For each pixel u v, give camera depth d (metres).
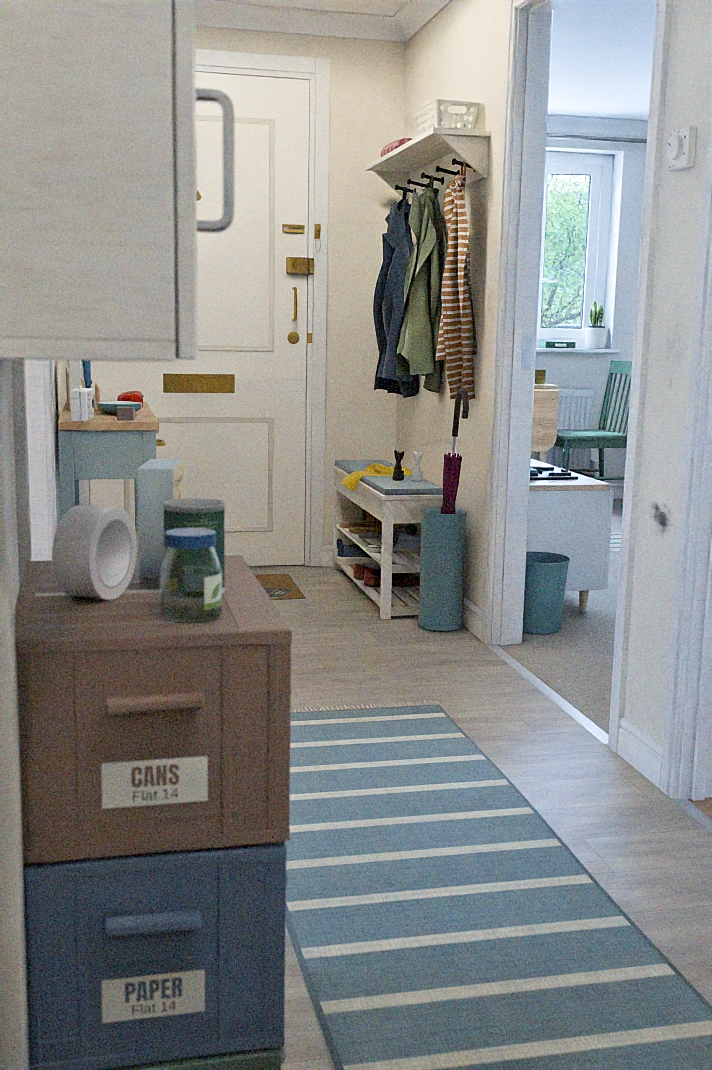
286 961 1.912
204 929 1.242
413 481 4.279
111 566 1.354
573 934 2.012
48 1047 1.227
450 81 4.153
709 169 2.392
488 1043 1.702
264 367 4.840
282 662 1.210
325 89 4.672
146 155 0.948
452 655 3.711
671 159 2.513
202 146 4.623
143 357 0.977
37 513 2.626
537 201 3.598
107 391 4.715
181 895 1.229
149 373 4.739
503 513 3.765
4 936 1.116
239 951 1.256
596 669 3.591
